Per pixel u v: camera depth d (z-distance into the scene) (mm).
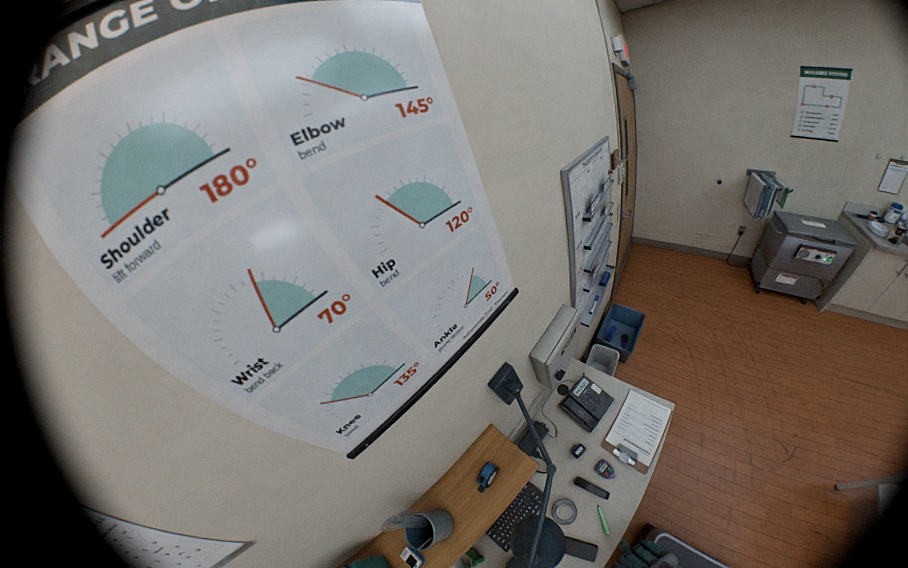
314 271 166
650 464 430
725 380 842
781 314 868
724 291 1373
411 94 200
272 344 137
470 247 316
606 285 1034
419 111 213
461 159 272
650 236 2288
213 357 93
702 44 864
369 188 194
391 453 261
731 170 1236
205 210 88
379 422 237
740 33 597
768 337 834
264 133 112
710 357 1031
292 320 152
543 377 632
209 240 93
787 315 824
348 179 176
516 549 177
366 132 178
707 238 1720
